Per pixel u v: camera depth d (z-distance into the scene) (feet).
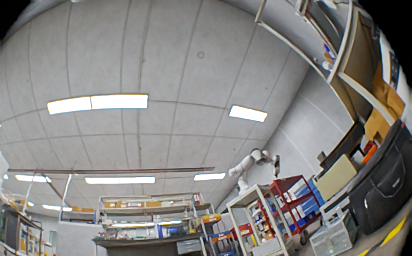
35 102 4.773
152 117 9.382
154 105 8.738
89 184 12.806
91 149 9.724
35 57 2.672
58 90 5.351
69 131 7.799
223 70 7.877
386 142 0.483
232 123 11.544
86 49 4.517
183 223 10.191
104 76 6.215
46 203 13.306
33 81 3.699
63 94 5.734
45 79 4.265
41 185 10.421
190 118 10.253
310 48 5.127
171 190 17.389
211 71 7.808
